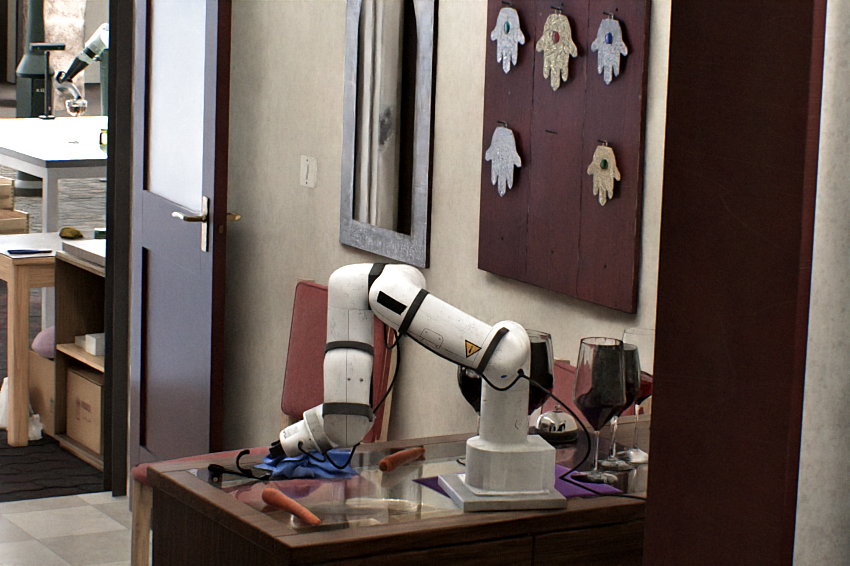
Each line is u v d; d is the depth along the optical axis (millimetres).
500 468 3872
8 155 9424
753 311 2067
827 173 2012
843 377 2059
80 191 14559
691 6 2121
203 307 6433
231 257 6633
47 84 10581
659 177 4843
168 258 6718
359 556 3683
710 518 2138
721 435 2117
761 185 2048
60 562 6636
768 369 2053
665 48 4800
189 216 6363
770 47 2026
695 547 2160
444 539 3746
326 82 6084
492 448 3884
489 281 5442
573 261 5094
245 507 3820
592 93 4996
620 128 4913
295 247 6286
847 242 2036
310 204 6198
